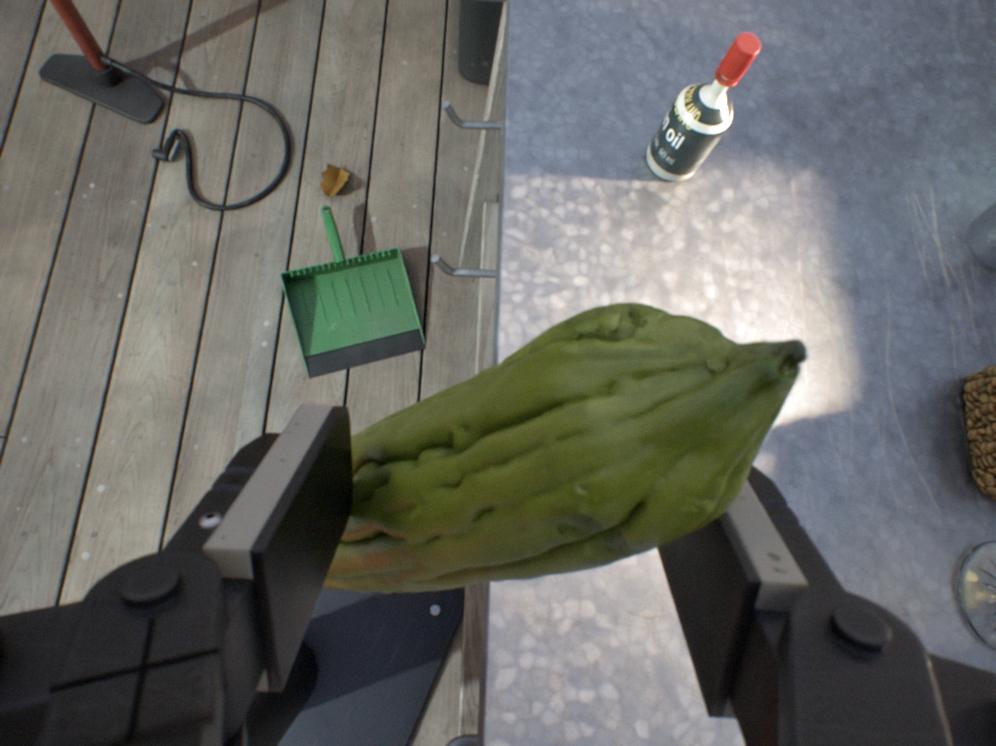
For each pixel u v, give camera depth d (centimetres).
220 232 132.4
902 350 43.1
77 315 121.7
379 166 140.7
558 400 7.3
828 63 49.6
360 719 108.3
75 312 121.8
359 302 130.5
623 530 7.3
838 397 41.3
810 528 38.4
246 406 121.5
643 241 42.5
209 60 141.8
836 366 41.9
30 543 109.6
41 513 111.2
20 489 111.8
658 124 45.5
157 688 5.1
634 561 36.3
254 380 123.1
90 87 134.3
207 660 5.4
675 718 34.2
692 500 6.8
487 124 53.5
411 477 9.3
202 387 121.3
